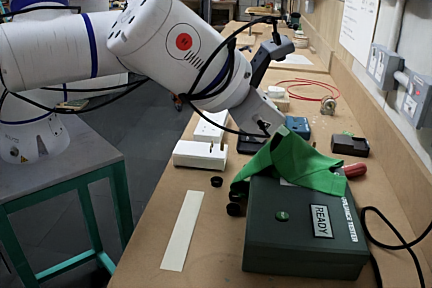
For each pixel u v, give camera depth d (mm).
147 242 515
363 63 959
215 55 367
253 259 444
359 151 761
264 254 436
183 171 698
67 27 404
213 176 684
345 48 1186
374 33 875
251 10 2869
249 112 440
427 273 453
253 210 487
